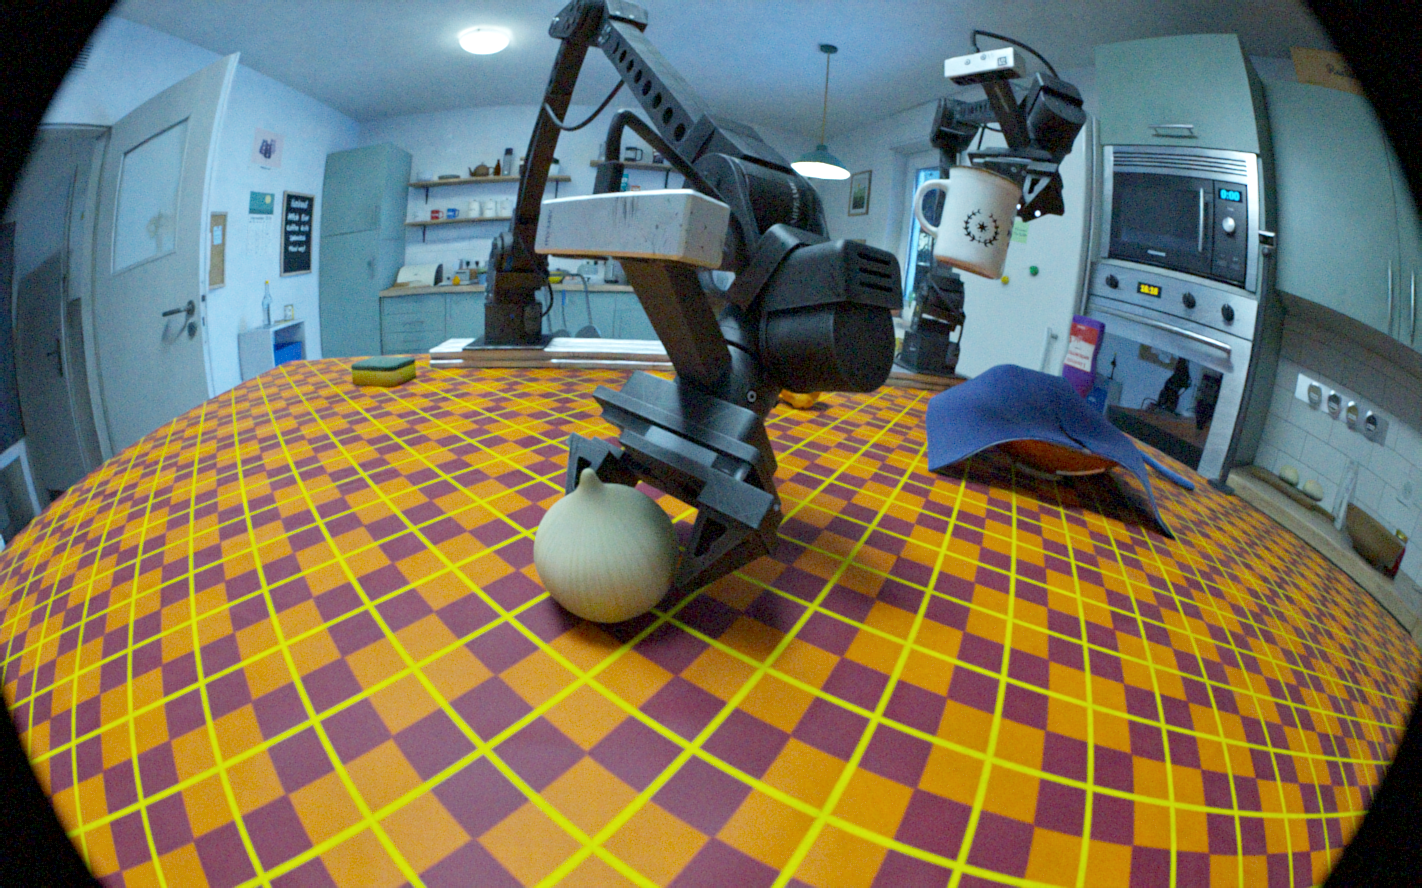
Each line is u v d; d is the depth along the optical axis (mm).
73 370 651
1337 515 383
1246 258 538
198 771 74
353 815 100
